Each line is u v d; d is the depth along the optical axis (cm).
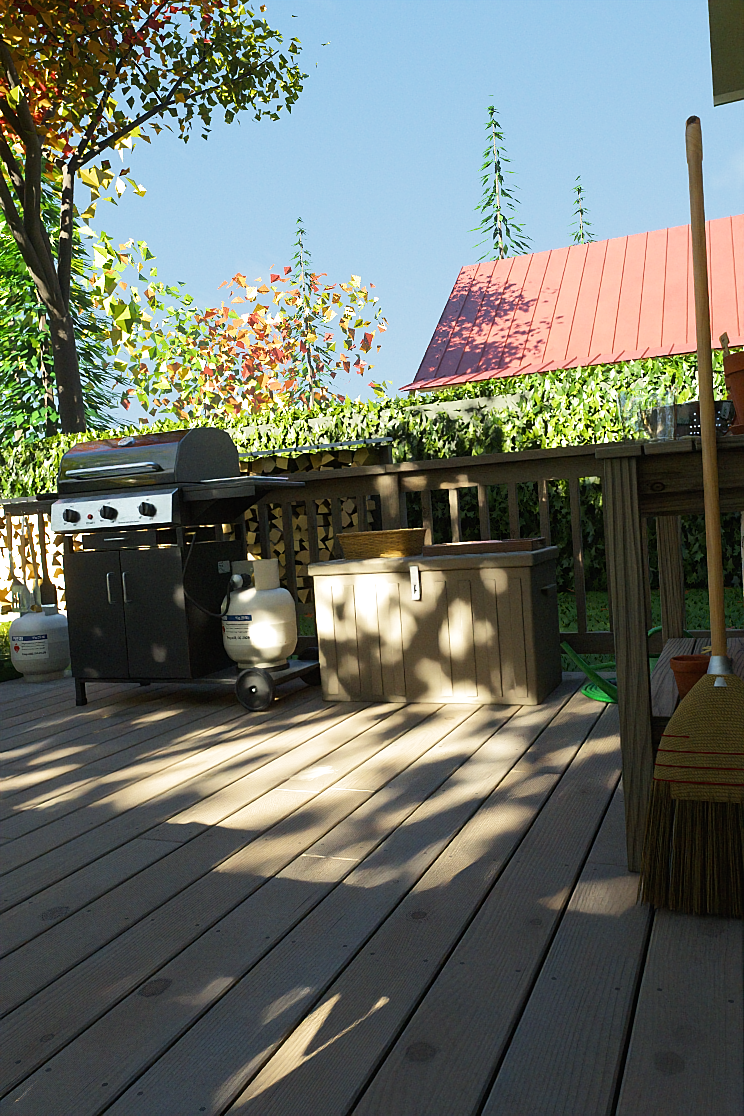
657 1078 104.0
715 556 147.9
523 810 201.3
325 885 166.8
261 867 178.0
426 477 381.5
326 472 394.6
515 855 175.1
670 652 232.2
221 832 200.5
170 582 345.8
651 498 164.7
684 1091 101.4
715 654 146.7
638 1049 109.8
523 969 131.0
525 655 309.9
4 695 410.1
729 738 143.2
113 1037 120.6
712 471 149.3
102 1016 127.3
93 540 359.5
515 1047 112.0
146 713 344.9
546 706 307.5
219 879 173.3
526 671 310.1
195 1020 123.9
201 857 185.8
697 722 145.4
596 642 357.3
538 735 269.8
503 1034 115.0
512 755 247.9
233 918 155.3
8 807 231.3
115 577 356.3
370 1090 105.5
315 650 377.0
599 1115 98.4
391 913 154.8
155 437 357.8
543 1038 113.5
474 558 313.9
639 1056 108.4
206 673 355.2
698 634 341.7
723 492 159.7
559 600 668.6
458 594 318.4
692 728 145.7
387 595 329.4
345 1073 109.1
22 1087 110.8
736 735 142.8
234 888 168.4
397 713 312.8
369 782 231.5
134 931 152.8
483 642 315.8
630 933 139.9
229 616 348.0
